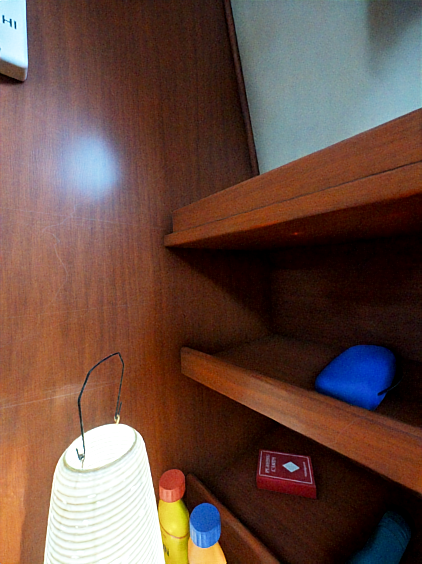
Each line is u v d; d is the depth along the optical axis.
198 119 0.443
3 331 0.255
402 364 0.359
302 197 0.208
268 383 0.264
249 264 0.521
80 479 0.207
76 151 0.308
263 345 0.481
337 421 0.210
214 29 0.480
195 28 0.448
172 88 0.408
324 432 0.219
